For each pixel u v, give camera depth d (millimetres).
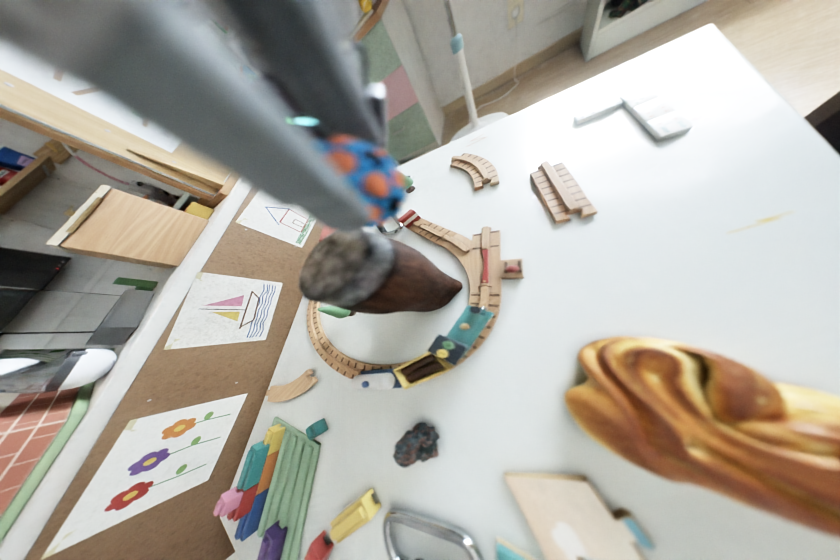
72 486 243
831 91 524
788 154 162
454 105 1440
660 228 186
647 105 230
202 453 340
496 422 194
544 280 221
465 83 965
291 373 396
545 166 262
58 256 1052
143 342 293
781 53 609
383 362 291
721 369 117
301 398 352
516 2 960
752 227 157
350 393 300
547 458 166
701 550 119
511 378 201
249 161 52
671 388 124
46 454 242
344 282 137
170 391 313
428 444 199
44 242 1077
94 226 302
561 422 170
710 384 119
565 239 226
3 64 256
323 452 284
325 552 220
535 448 173
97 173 1225
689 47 237
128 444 278
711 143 191
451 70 1245
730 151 182
